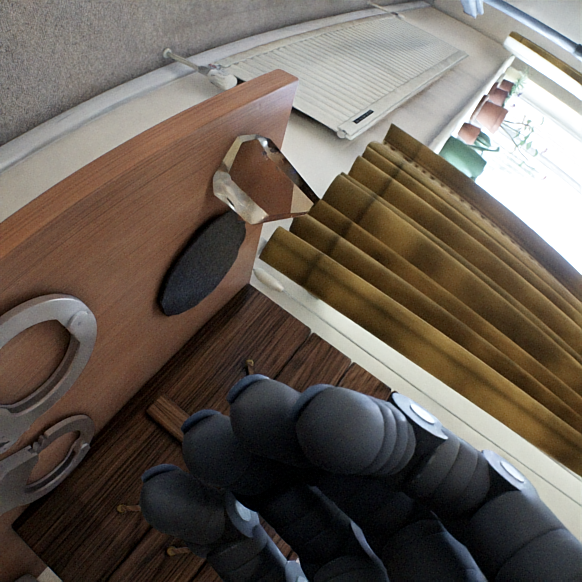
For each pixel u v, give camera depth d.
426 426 0.083
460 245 0.616
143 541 0.255
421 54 1.411
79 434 0.262
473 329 0.539
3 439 0.160
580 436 0.458
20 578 0.308
